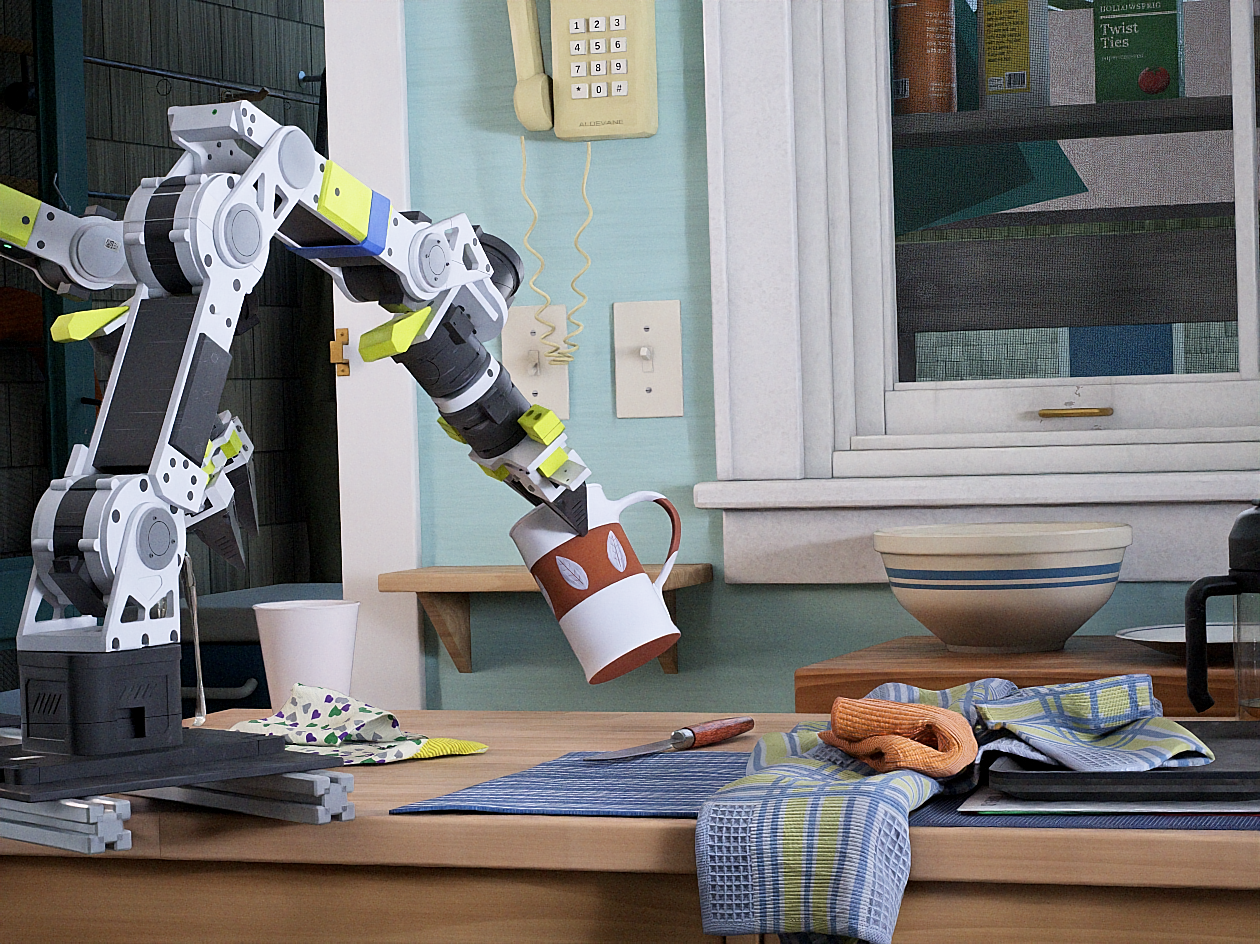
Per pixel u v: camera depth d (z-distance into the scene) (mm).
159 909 2131
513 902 2038
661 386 3077
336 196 2254
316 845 2054
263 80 5856
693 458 3073
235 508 2554
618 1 3040
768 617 3051
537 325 3121
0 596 4259
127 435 2108
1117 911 1897
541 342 3080
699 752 2311
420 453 3177
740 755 2288
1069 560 2721
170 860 2127
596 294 3103
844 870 1885
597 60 3050
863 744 1997
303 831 2057
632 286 3090
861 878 1878
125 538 2046
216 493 2508
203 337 2119
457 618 3134
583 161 3104
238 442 2584
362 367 3179
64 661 2027
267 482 5839
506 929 2040
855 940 1897
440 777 2238
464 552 3163
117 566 2041
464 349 2412
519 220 3130
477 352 2423
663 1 3068
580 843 1988
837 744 2040
